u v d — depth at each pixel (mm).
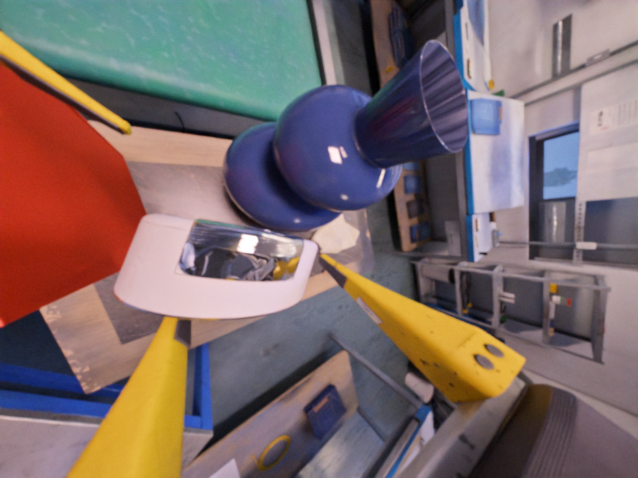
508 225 1722
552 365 1740
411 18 1850
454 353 52
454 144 163
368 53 1785
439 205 2158
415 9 1843
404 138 135
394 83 123
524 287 1750
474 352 52
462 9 1101
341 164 168
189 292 60
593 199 1295
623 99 1118
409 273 2364
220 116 783
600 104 1180
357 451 1811
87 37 271
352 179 179
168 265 60
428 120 115
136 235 71
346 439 1711
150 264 62
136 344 310
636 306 1298
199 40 354
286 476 1109
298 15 482
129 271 65
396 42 1642
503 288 1829
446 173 2013
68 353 267
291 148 167
